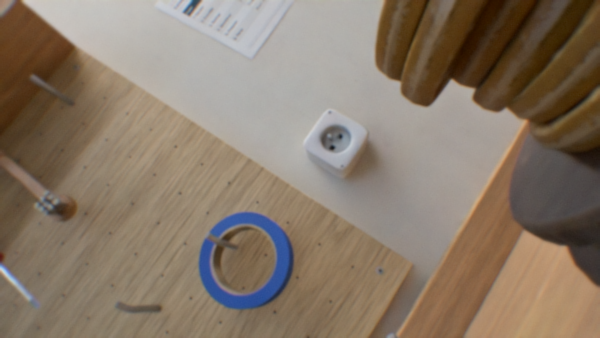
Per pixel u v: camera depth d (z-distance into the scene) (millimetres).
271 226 446
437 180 501
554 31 157
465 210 486
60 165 560
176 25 622
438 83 182
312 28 587
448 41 158
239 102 570
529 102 175
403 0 158
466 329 429
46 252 527
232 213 507
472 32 180
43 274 519
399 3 160
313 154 490
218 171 525
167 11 631
